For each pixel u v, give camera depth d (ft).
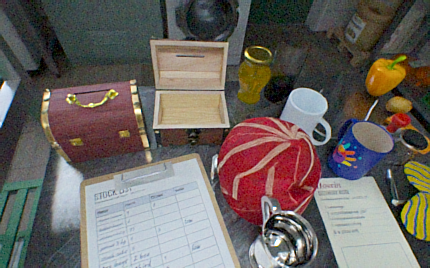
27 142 4.720
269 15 8.486
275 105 1.858
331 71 7.331
